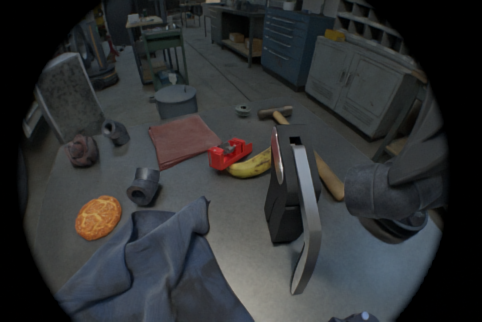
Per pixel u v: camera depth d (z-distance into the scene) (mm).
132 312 243
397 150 1518
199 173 431
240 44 3899
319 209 368
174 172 432
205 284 273
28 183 1488
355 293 263
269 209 322
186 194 390
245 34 4319
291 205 247
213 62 3663
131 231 295
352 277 280
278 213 274
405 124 1876
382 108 1633
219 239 325
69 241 310
